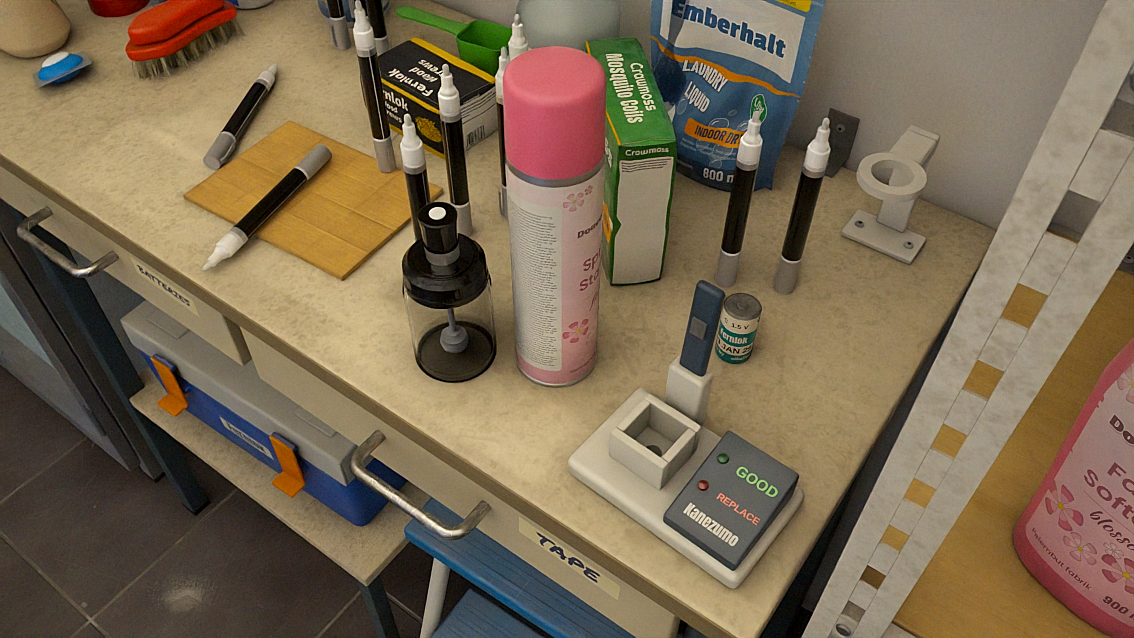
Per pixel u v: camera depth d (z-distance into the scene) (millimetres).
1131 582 446
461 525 638
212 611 1397
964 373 338
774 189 778
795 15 663
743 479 544
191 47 898
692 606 528
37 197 865
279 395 1065
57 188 775
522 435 606
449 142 663
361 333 666
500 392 630
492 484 590
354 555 1113
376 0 843
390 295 692
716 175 762
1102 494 435
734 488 542
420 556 1461
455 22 894
